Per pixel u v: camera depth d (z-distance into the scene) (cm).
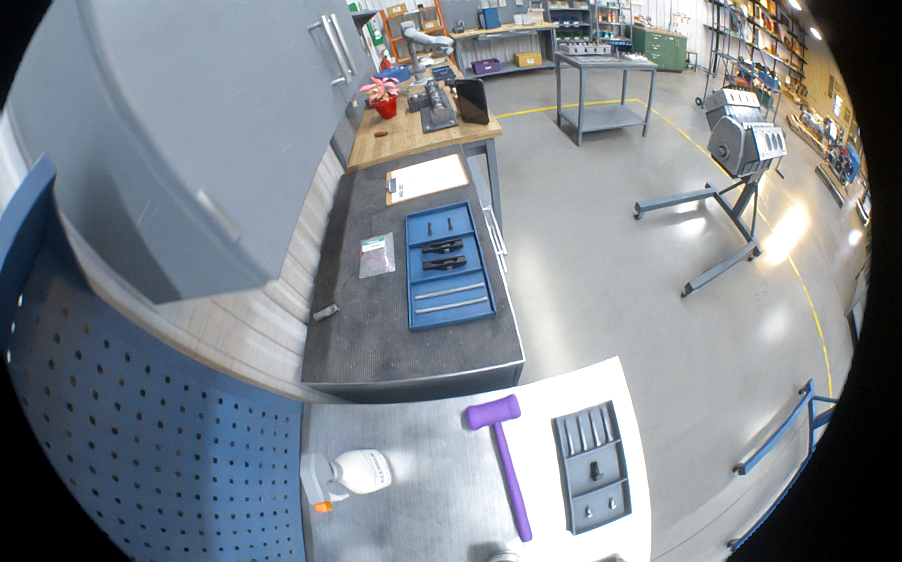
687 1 234.5
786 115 161.9
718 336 90.4
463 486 35.9
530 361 126.9
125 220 14.9
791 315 58.2
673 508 40.2
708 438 57.3
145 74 9.1
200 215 16.3
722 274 111.1
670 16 281.1
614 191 185.8
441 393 70.4
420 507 34.0
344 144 120.9
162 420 18.7
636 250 148.4
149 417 16.8
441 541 27.7
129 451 10.2
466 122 122.2
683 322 107.3
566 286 149.0
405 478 38.9
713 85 286.1
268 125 25.2
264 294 56.1
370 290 72.4
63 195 9.9
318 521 32.2
